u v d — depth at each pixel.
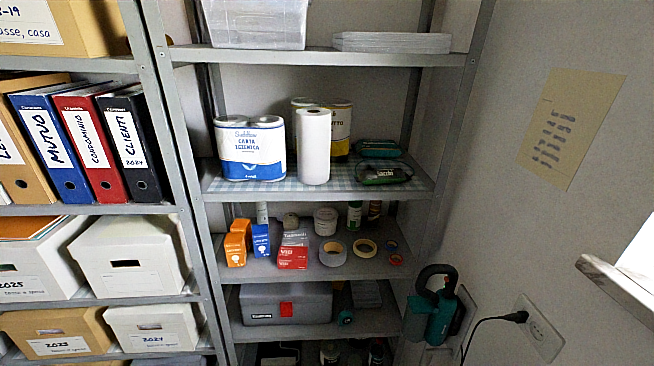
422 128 1.203
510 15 0.688
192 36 0.987
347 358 1.536
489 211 0.766
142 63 0.670
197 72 1.060
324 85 1.108
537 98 0.608
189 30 0.994
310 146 0.852
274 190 0.878
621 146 0.450
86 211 0.856
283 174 0.940
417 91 1.100
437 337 0.900
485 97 0.781
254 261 1.101
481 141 0.799
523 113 0.646
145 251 0.950
